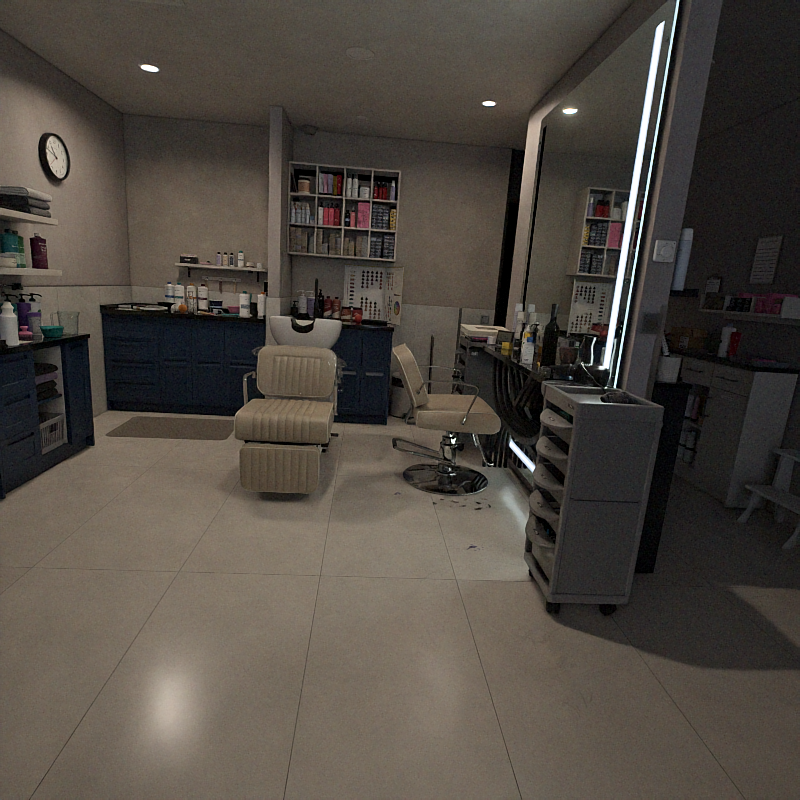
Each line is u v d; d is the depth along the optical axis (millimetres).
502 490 3324
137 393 4492
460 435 4026
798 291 3144
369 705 1555
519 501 3166
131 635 1781
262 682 1615
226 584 2112
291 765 1346
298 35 2851
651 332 2135
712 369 3456
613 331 2264
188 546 2384
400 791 1297
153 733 1411
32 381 2884
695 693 1694
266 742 1408
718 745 1499
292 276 4907
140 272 4829
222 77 3537
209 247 4814
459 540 2620
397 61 3094
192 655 1708
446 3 2430
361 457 3768
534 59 2944
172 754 1354
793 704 1676
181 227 4761
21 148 3254
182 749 1370
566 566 1972
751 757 1466
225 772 1315
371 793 1287
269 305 4372
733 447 3224
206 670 1648
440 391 5245
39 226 3472
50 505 2692
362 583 2185
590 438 1859
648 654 1867
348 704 1553
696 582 2376
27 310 3184
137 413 4506
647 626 2028
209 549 2370
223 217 4762
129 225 4731
